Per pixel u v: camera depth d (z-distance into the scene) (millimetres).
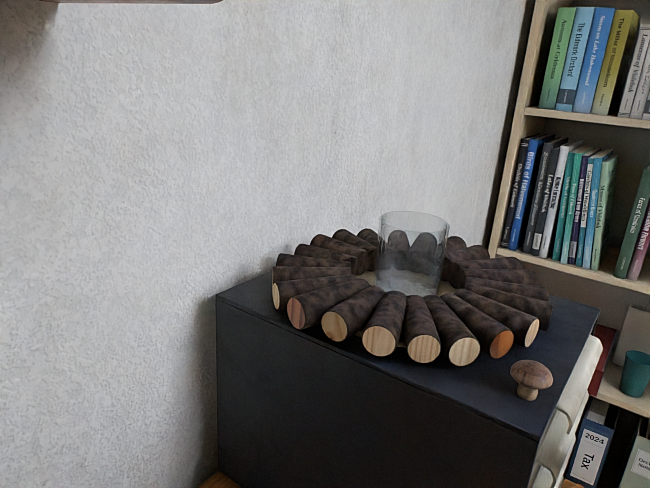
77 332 455
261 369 536
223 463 625
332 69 662
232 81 528
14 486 443
